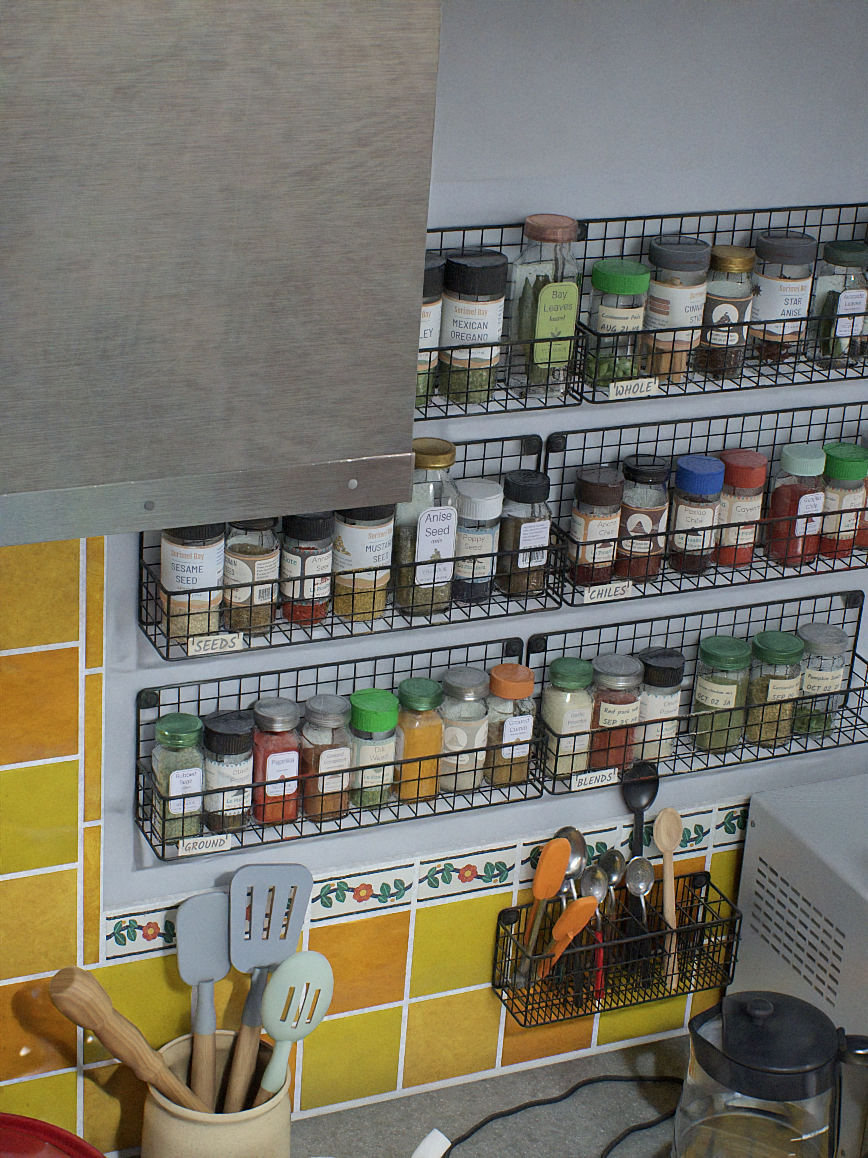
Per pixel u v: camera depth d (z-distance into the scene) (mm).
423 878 2261
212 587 1955
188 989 2199
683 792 2369
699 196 2086
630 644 2262
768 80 2066
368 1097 2348
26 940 2102
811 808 2332
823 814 2322
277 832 2098
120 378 1243
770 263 2139
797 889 2295
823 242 2154
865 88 2112
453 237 2001
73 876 2094
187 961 2123
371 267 1277
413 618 2145
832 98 2101
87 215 1198
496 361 1994
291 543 2059
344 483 1325
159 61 1180
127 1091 2219
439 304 1956
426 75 1244
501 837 2293
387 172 1258
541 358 2007
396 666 2159
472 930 2314
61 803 2058
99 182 1194
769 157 2100
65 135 1176
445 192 1980
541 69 1970
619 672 2194
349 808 2107
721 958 2472
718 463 2163
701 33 2019
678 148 2057
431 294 1941
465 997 2346
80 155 1183
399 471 1337
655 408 2160
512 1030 2391
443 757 2167
